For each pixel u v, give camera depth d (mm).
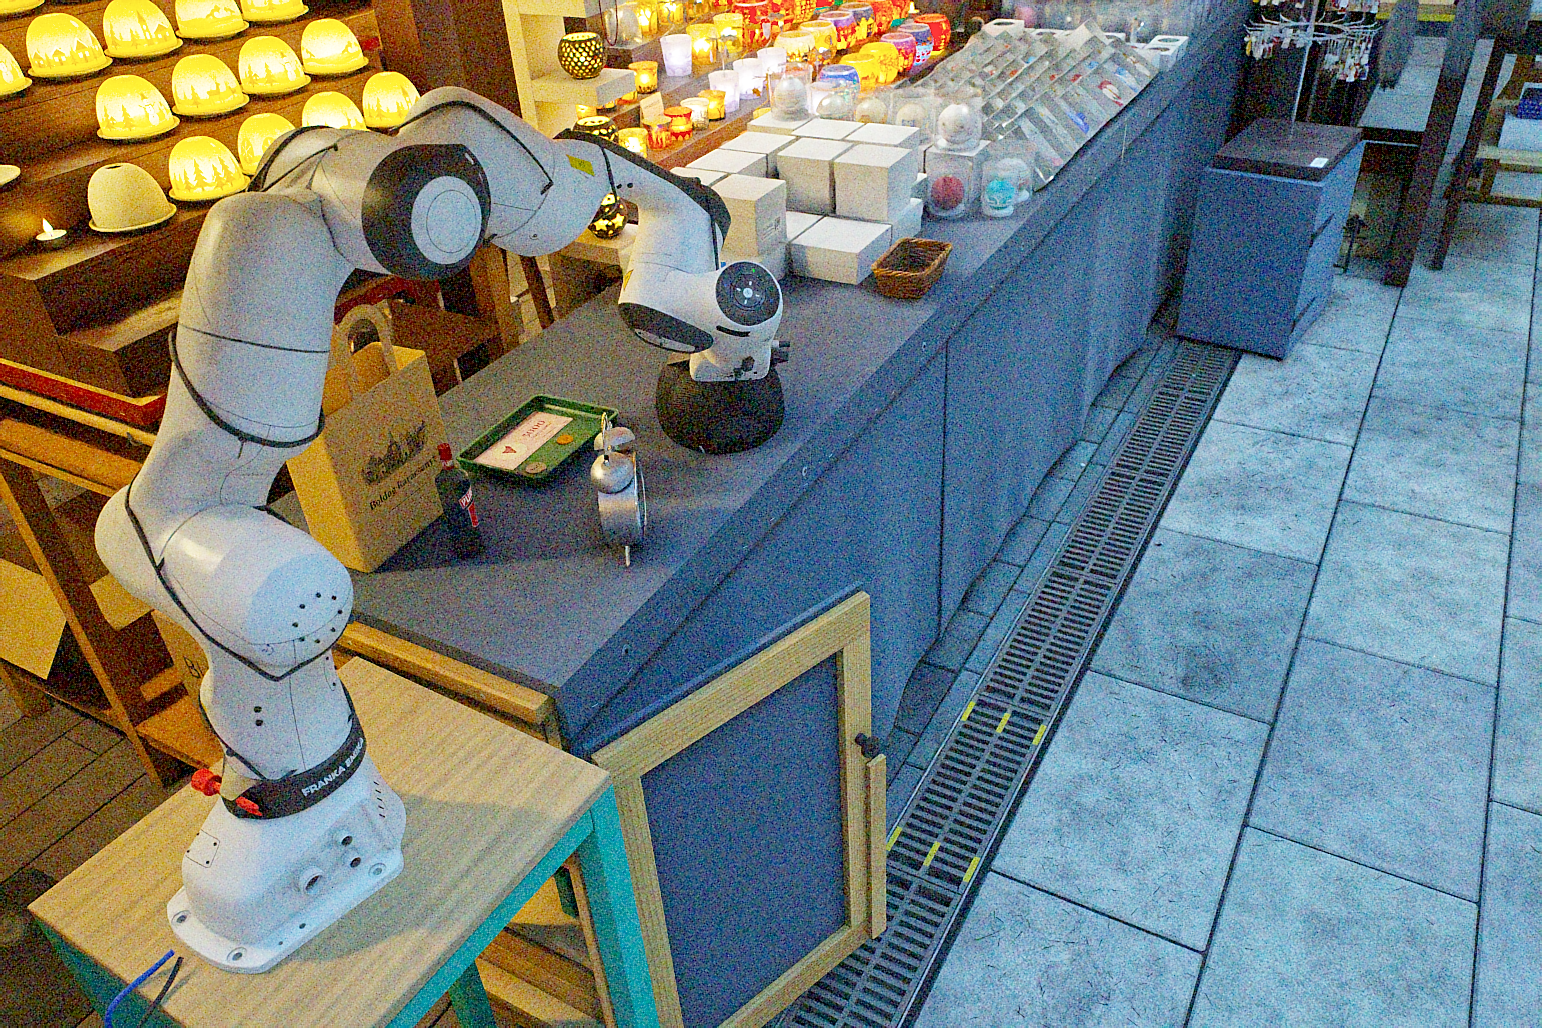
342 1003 991
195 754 2231
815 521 1795
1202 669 2514
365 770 1088
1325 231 3515
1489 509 2928
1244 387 3511
